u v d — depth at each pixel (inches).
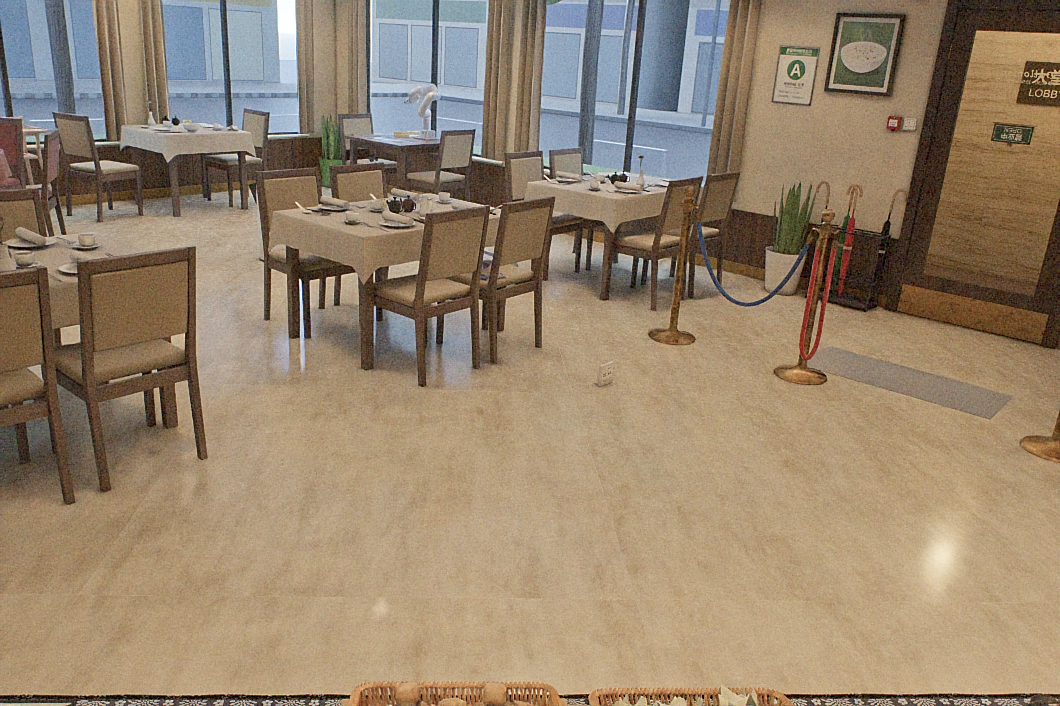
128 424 155.37
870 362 211.33
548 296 250.31
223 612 107.45
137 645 100.87
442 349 202.52
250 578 114.37
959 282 243.74
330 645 102.88
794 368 199.48
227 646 101.63
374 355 196.05
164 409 153.56
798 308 254.24
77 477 136.54
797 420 175.40
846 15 248.91
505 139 342.98
